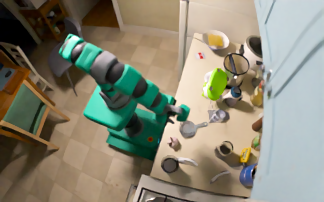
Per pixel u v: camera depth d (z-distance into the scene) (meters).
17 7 2.034
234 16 1.029
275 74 0.395
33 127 1.412
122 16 2.349
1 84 1.379
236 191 0.743
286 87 0.326
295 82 0.285
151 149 1.636
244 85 1.029
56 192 1.526
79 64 0.478
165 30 2.372
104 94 0.923
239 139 0.875
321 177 0.158
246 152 0.784
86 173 1.653
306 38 0.242
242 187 0.749
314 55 0.224
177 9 1.994
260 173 0.328
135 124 1.420
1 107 1.238
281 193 0.217
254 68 1.039
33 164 1.676
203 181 0.787
